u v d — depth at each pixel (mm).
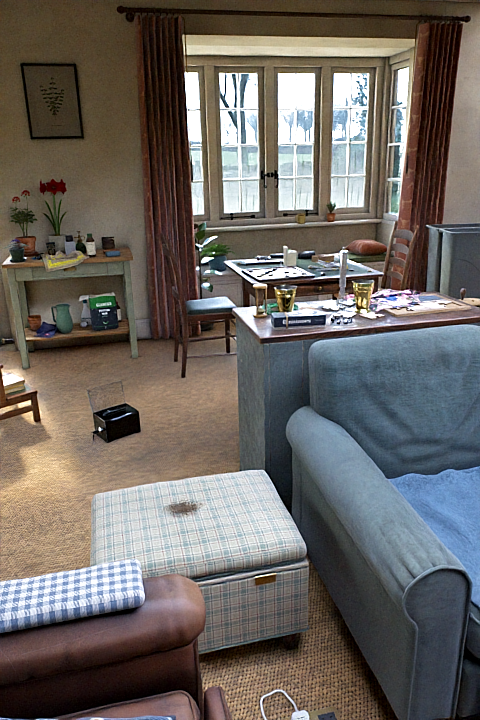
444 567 1215
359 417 1831
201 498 1810
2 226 4344
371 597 1475
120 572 1129
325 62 5337
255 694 1610
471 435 1917
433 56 4529
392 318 2162
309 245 5851
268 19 4314
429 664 1303
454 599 1255
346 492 1515
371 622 1494
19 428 3277
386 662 1424
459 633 1296
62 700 1099
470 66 4787
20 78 4063
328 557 1771
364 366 1813
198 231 4704
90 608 1059
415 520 1369
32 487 2674
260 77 5289
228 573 1573
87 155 4324
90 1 4013
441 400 1872
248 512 1726
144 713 1077
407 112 5163
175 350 4264
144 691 1142
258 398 2135
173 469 2795
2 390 3165
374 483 1501
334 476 1585
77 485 2680
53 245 4223
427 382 1856
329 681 1643
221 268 5316
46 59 4063
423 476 1816
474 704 1363
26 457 2950
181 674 1150
